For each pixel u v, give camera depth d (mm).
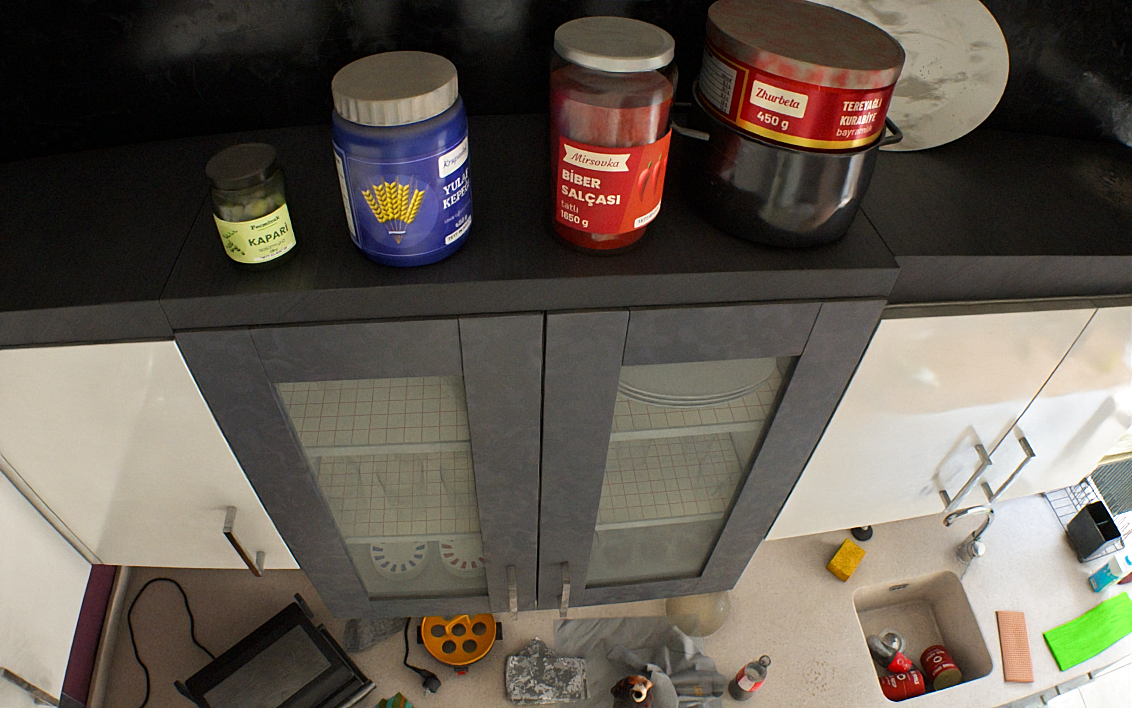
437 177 566
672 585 1144
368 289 606
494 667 1451
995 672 1401
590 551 1010
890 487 984
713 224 682
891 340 726
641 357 702
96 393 663
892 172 787
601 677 1440
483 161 760
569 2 746
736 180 625
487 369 692
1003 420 890
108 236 656
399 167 544
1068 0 753
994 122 900
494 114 843
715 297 656
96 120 767
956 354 759
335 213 685
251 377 668
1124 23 775
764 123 579
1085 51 811
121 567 1501
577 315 650
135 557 935
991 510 1494
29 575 778
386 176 549
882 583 1600
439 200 583
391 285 608
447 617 1495
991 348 760
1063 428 941
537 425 767
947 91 816
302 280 610
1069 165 853
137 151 784
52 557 841
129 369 642
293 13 716
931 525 1716
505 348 673
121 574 1491
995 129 910
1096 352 800
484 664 1455
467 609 1136
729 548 1060
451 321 640
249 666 1302
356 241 622
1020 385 829
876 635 1659
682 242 664
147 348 623
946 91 816
